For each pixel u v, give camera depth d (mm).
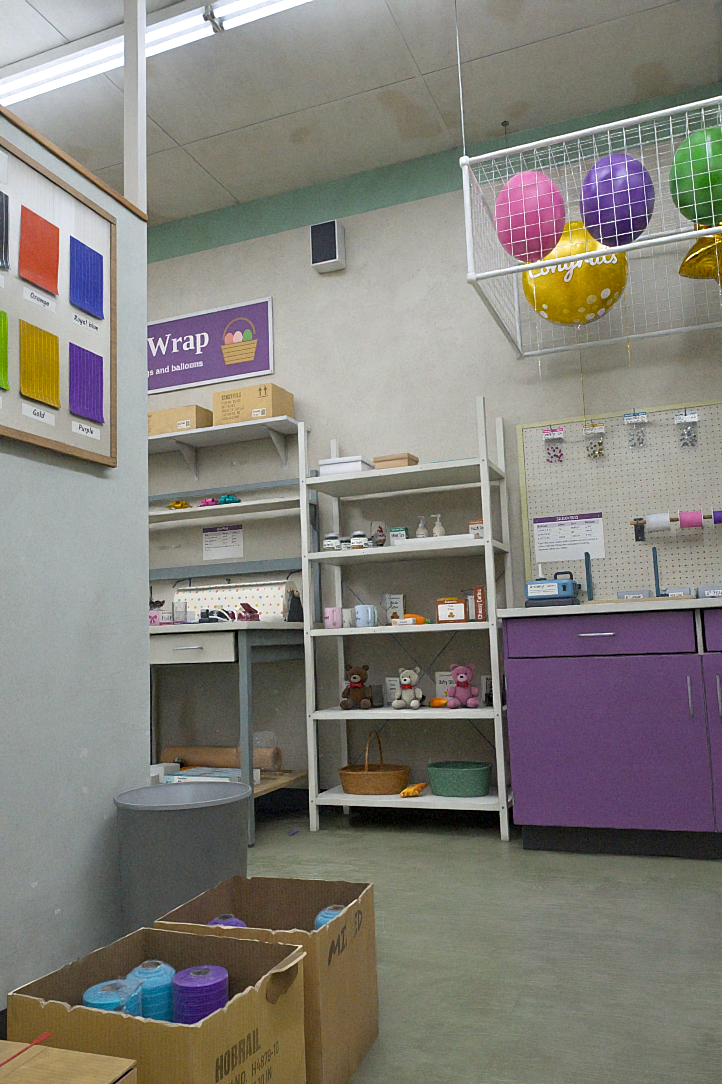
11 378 1776
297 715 4124
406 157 4191
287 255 4411
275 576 4246
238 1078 1175
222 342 4493
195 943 1452
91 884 1910
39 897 1760
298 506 4154
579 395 3777
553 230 3000
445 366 4026
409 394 4079
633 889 2587
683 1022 1692
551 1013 1758
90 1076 1023
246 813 1939
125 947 1453
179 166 4188
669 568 3530
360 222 4273
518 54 3478
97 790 1955
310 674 3653
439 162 4145
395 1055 1605
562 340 3831
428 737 3873
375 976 1701
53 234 1933
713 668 2895
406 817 3787
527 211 2968
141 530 2196
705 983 1875
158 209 4589
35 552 1831
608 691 3013
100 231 2100
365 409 4157
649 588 3551
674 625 2955
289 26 3270
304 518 3740
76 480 1975
